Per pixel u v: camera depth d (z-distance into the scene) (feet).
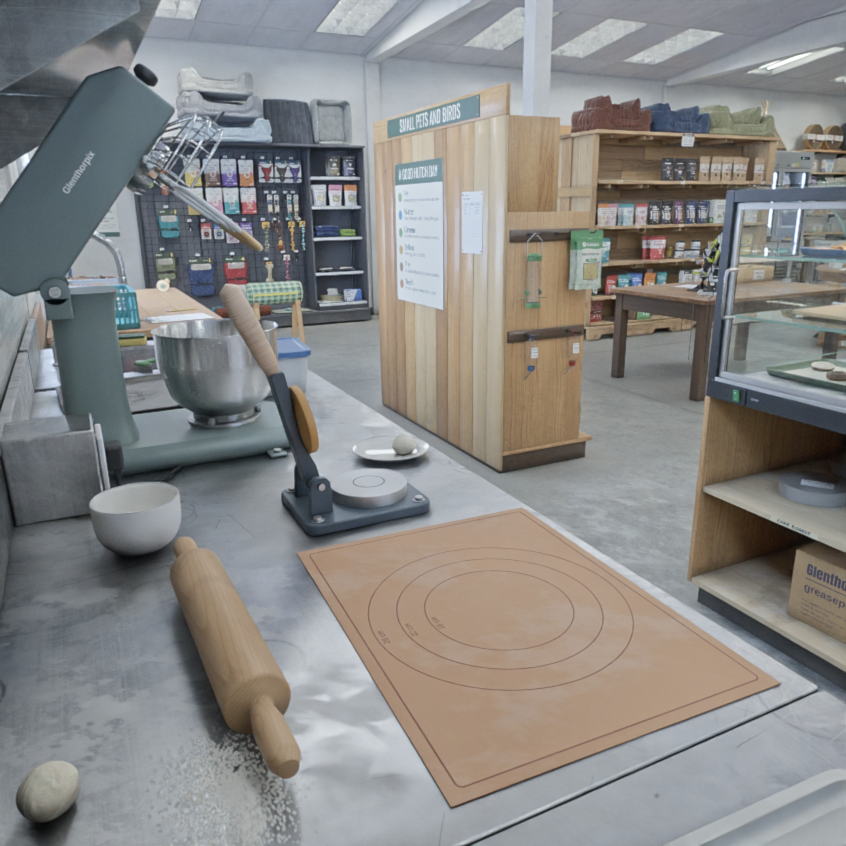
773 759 1.815
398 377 15.409
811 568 6.882
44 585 2.718
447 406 13.489
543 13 18.334
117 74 3.535
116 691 2.108
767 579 7.868
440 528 3.148
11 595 2.650
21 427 3.311
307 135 27.398
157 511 2.858
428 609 2.510
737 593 7.591
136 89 3.587
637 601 2.543
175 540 3.078
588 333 24.007
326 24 24.841
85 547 3.025
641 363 20.563
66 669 2.214
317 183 28.453
